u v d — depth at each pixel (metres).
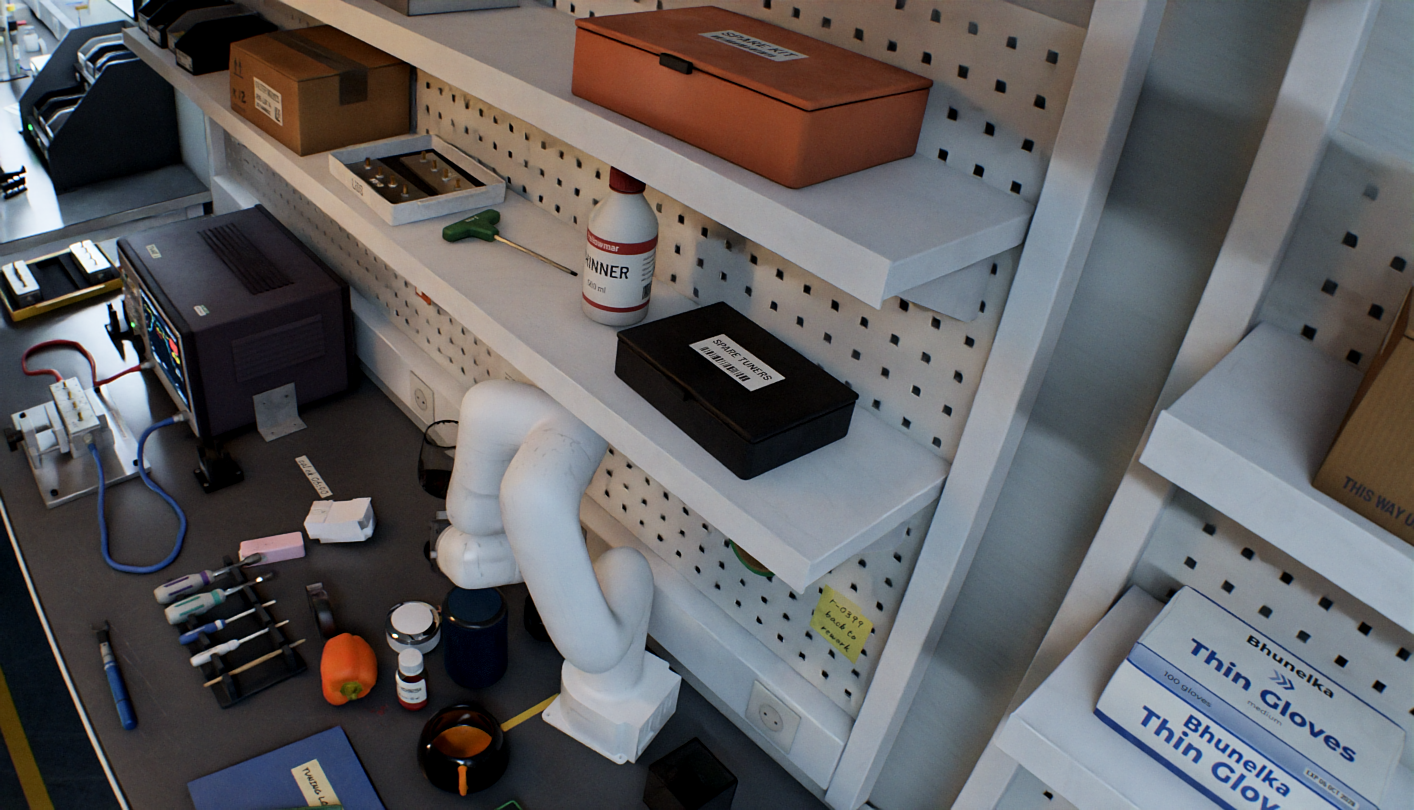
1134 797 0.617
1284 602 0.704
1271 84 0.635
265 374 1.620
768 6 0.966
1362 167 0.568
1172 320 0.758
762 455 0.856
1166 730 0.629
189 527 1.444
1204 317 0.662
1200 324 0.666
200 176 2.512
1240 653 0.653
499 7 1.114
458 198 1.227
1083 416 0.851
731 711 1.308
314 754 1.138
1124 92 0.660
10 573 2.336
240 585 1.309
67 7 3.424
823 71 0.759
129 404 1.675
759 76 0.719
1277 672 0.638
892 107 0.762
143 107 2.450
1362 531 0.445
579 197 1.228
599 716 1.184
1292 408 0.548
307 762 1.127
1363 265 0.588
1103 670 0.717
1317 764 0.567
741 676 1.231
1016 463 0.923
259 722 1.176
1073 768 0.639
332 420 1.718
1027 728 0.661
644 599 1.103
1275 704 0.612
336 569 1.421
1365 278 0.590
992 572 0.985
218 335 1.517
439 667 1.299
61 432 1.483
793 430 0.867
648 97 0.786
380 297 1.775
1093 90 0.670
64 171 2.373
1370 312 0.631
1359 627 0.696
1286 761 0.569
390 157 1.369
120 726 1.128
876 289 0.646
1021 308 0.779
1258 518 0.489
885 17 0.818
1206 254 0.718
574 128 0.829
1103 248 0.786
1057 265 0.741
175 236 1.740
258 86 1.403
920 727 1.136
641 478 1.323
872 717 1.075
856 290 0.659
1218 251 0.710
